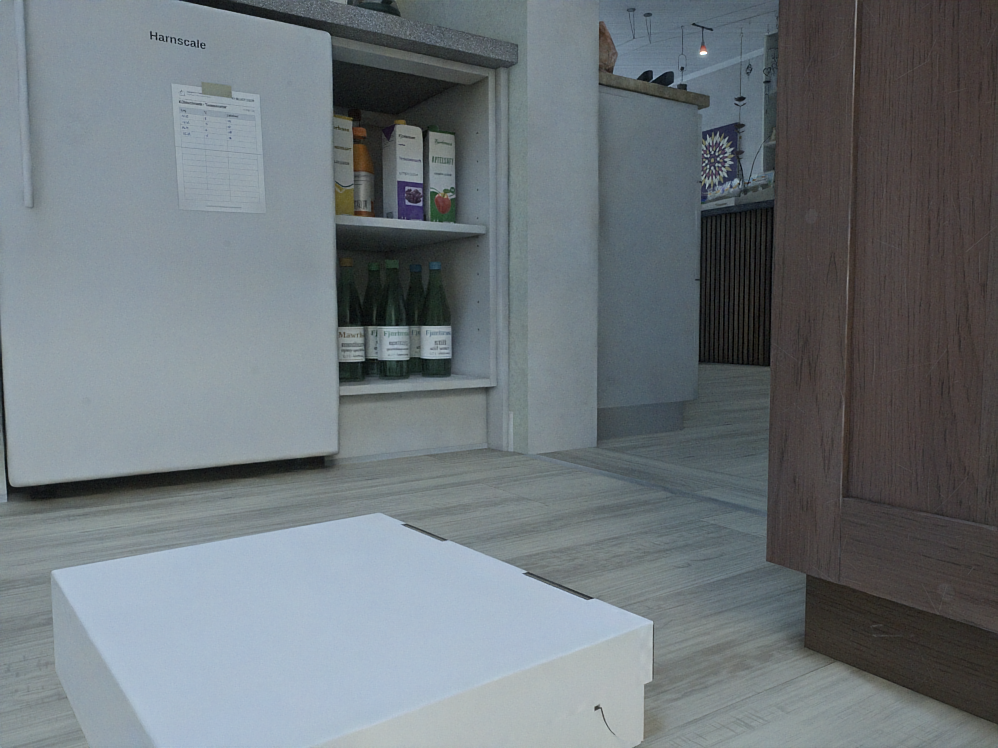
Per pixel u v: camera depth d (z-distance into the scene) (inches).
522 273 67.59
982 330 20.56
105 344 50.24
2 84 46.31
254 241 55.05
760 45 251.21
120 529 44.32
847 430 23.87
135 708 16.84
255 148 54.64
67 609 23.52
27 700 24.37
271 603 23.05
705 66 271.91
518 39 66.43
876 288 22.97
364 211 70.57
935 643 24.05
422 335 71.03
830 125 23.62
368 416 65.21
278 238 55.98
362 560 27.13
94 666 20.34
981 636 22.90
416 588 24.28
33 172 47.46
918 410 22.09
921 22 21.51
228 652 19.66
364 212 70.58
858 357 23.55
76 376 49.45
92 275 49.58
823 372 24.22
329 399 58.89
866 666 26.03
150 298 51.55
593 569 36.89
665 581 35.16
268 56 54.77
